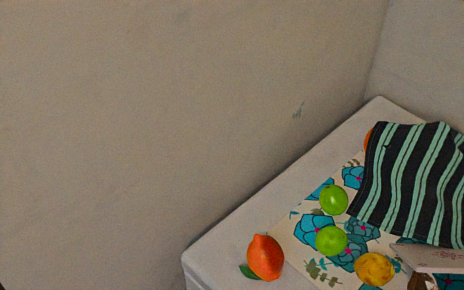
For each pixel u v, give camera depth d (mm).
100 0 587
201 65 787
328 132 1318
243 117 967
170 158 869
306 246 932
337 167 1054
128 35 647
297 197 1005
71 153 692
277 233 950
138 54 678
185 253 928
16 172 642
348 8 1021
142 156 810
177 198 960
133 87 707
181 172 919
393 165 986
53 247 778
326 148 1088
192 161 925
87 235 823
